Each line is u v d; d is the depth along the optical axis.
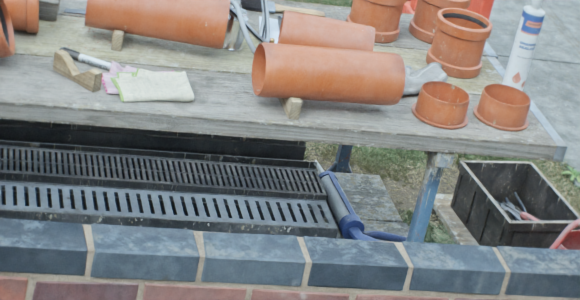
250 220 2.943
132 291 2.662
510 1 6.020
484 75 3.096
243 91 2.763
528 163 4.135
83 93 2.613
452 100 2.874
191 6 2.800
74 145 3.088
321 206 3.061
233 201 3.003
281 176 3.194
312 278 2.735
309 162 3.245
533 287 2.869
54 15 2.886
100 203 2.883
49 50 2.758
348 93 2.700
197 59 2.861
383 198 3.354
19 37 2.786
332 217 3.026
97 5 2.778
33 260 2.577
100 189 2.935
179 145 3.274
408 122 2.786
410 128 2.761
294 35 2.812
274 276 2.712
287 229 2.956
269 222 2.952
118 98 2.623
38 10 2.743
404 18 3.324
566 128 4.877
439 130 2.780
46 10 2.879
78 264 2.603
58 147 3.080
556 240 3.591
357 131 2.710
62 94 2.592
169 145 3.268
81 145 3.217
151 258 2.630
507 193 4.170
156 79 2.688
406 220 4.022
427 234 3.970
